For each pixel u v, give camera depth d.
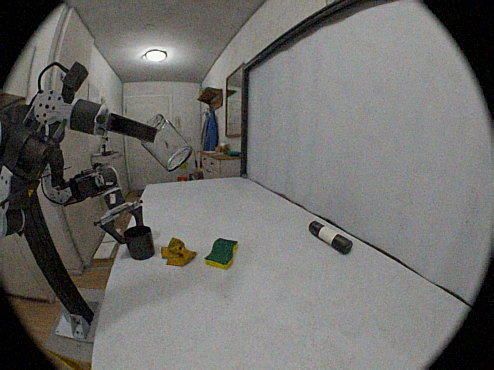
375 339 0.196
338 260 0.447
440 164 0.276
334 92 0.587
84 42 0.925
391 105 0.388
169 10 1.025
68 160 1.054
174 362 0.186
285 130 0.935
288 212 0.787
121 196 0.432
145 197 0.928
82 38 0.860
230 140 2.053
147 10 0.948
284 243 0.546
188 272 0.407
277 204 0.883
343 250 0.460
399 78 0.336
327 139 0.660
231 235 0.591
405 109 0.350
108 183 0.406
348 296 0.317
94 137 1.686
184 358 0.196
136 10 0.901
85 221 1.291
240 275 0.407
